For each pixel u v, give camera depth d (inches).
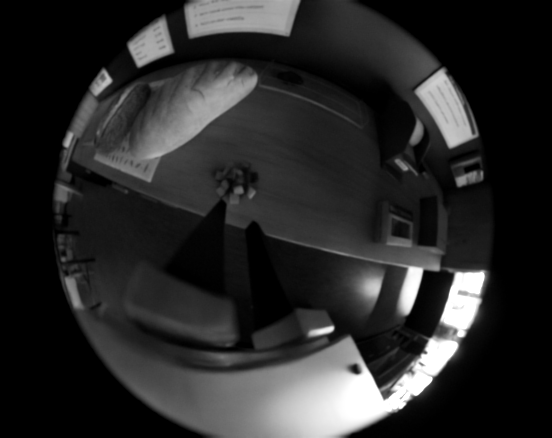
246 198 7.78
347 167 8.98
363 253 8.64
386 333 43.23
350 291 45.79
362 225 8.78
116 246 32.43
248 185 7.37
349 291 45.72
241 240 41.78
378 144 9.96
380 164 9.69
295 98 8.96
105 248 30.22
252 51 7.86
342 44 4.77
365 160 9.38
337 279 45.30
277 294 2.15
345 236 8.49
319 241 8.19
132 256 34.21
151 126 4.47
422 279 47.05
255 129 8.21
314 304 43.33
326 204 8.45
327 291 44.40
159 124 4.63
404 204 9.93
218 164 7.69
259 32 5.24
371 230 8.90
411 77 3.48
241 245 41.66
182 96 4.57
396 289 50.42
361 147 9.46
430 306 31.23
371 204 9.08
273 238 43.23
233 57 8.64
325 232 8.30
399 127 7.27
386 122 8.99
